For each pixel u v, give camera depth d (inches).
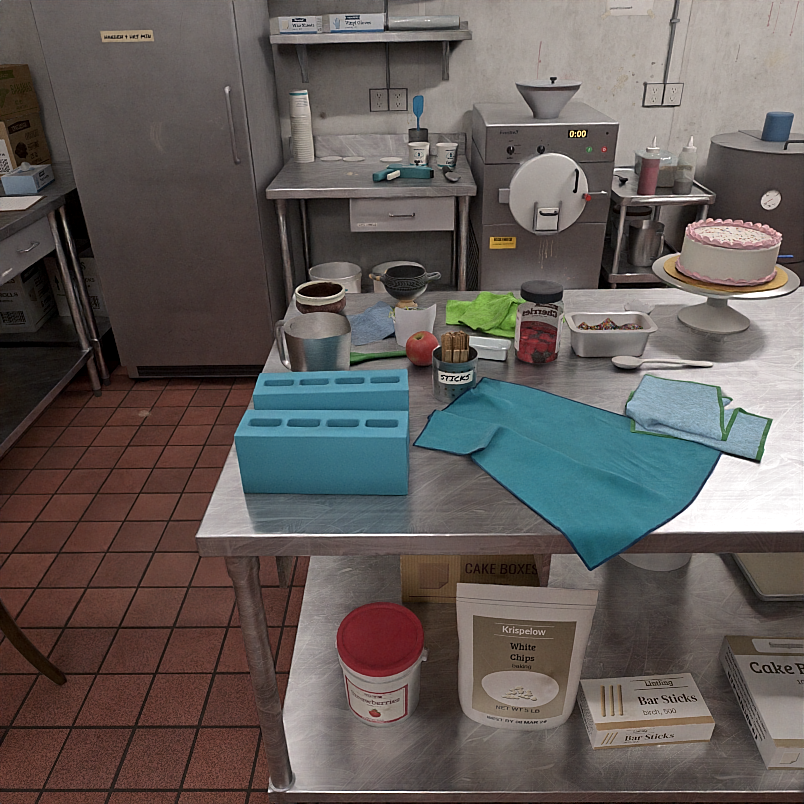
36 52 125.58
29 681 71.92
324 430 39.20
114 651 75.07
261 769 63.10
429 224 113.96
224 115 103.14
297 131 125.83
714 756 53.45
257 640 43.62
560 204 109.13
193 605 80.66
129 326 120.68
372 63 125.90
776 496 39.82
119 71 100.28
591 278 117.54
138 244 113.25
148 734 66.37
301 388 43.59
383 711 54.92
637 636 63.69
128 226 111.76
